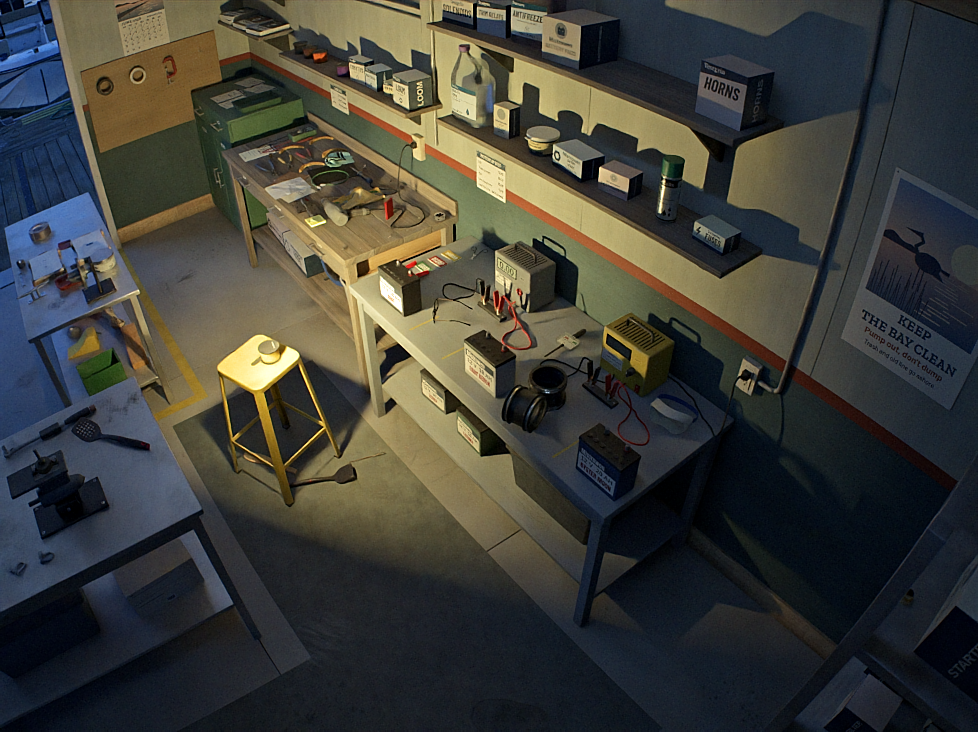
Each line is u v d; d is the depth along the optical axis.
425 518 3.054
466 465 3.027
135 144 4.541
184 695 2.361
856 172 1.657
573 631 2.631
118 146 4.462
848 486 2.092
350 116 3.846
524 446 2.339
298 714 2.343
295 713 2.346
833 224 1.768
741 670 2.459
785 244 1.952
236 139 4.149
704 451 2.524
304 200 3.508
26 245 3.482
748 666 2.470
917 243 1.584
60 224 3.642
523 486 2.888
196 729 2.257
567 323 2.831
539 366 2.481
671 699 2.389
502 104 2.557
